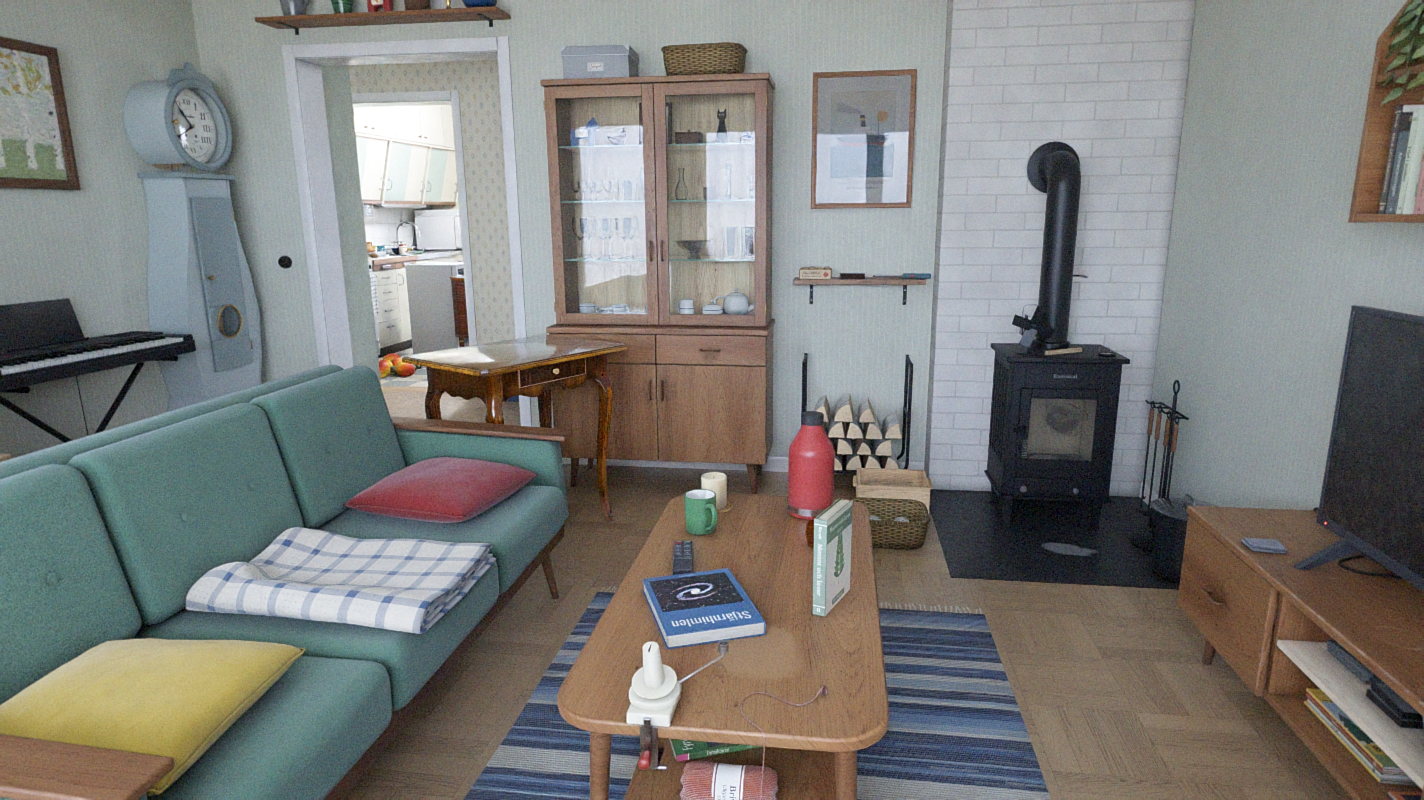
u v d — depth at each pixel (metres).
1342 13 2.339
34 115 3.286
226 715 1.364
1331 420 2.344
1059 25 3.395
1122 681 2.304
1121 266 3.567
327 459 2.361
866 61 3.714
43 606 1.514
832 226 3.894
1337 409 1.979
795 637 1.552
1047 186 3.360
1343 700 1.692
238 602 1.776
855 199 3.837
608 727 1.301
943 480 3.886
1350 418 1.934
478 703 2.224
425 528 2.322
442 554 2.035
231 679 1.410
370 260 7.309
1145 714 2.153
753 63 3.783
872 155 3.783
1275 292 2.660
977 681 2.302
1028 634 2.563
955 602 2.776
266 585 1.780
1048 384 3.272
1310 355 2.455
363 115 7.403
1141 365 3.646
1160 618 2.657
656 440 3.809
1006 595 2.824
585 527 3.466
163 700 1.323
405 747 2.043
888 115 3.735
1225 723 2.112
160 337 3.589
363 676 1.588
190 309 3.857
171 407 3.994
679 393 3.743
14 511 1.498
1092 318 3.631
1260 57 2.791
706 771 1.518
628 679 1.416
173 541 1.811
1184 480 3.312
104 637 1.615
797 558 1.906
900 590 2.868
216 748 1.369
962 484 3.878
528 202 4.074
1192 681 2.301
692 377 3.718
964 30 3.449
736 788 1.494
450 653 1.911
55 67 3.352
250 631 1.754
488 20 3.891
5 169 3.178
